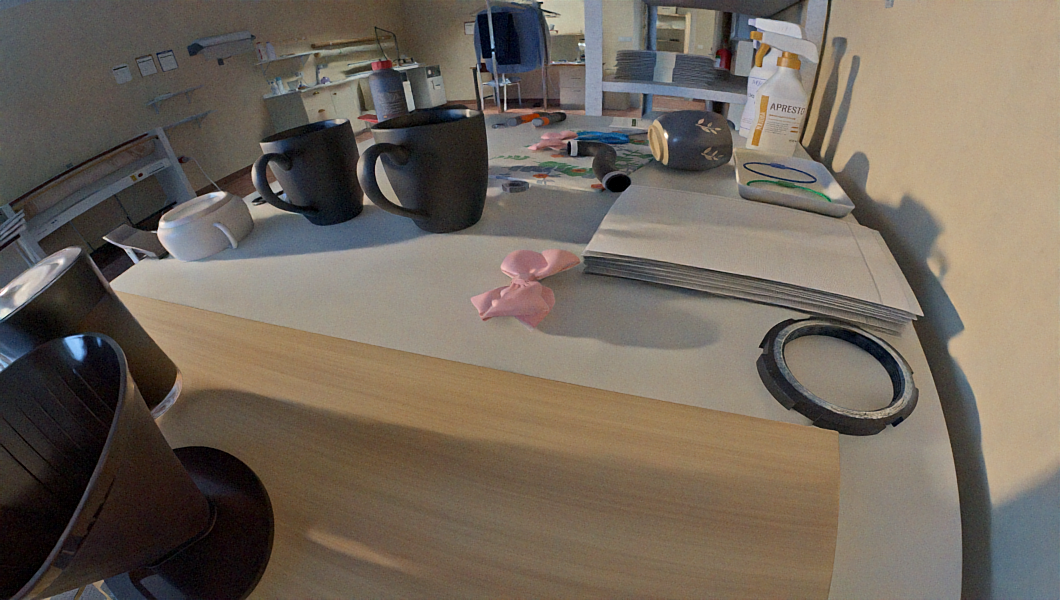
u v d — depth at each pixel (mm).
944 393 228
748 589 125
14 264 1654
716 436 178
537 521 153
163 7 1518
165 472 106
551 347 240
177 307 273
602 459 173
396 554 143
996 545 127
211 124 2761
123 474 79
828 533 138
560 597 129
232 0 1999
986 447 169
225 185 3223
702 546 141
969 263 216
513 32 2310
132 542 84
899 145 314
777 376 204
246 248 361
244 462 173
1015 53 105
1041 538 100
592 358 232
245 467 166
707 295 271
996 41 116
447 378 209
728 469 165
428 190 292
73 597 104
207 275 329
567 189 410
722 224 289
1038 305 145
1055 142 108
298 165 299
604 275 290
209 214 332
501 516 155
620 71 765
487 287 285
